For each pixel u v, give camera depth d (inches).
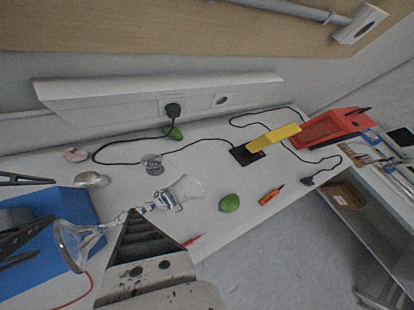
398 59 31.84
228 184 19.54
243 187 19.93
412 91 36.82
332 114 19.63
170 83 11.74
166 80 11.78
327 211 61.17
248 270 43.47
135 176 16.86
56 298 11.20
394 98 39.67
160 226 15.22
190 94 12.94
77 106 9.63
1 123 10.96
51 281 11.53
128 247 2.63
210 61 12.69
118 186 15.91
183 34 9.08
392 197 30.15
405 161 35.21
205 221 16.62
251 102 19.74
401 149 37.54
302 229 54.31
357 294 47.90
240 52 12.25
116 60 9.63
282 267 46.36
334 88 35.15
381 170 32.38
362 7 12.15
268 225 51.55
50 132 13.81
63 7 6.16
